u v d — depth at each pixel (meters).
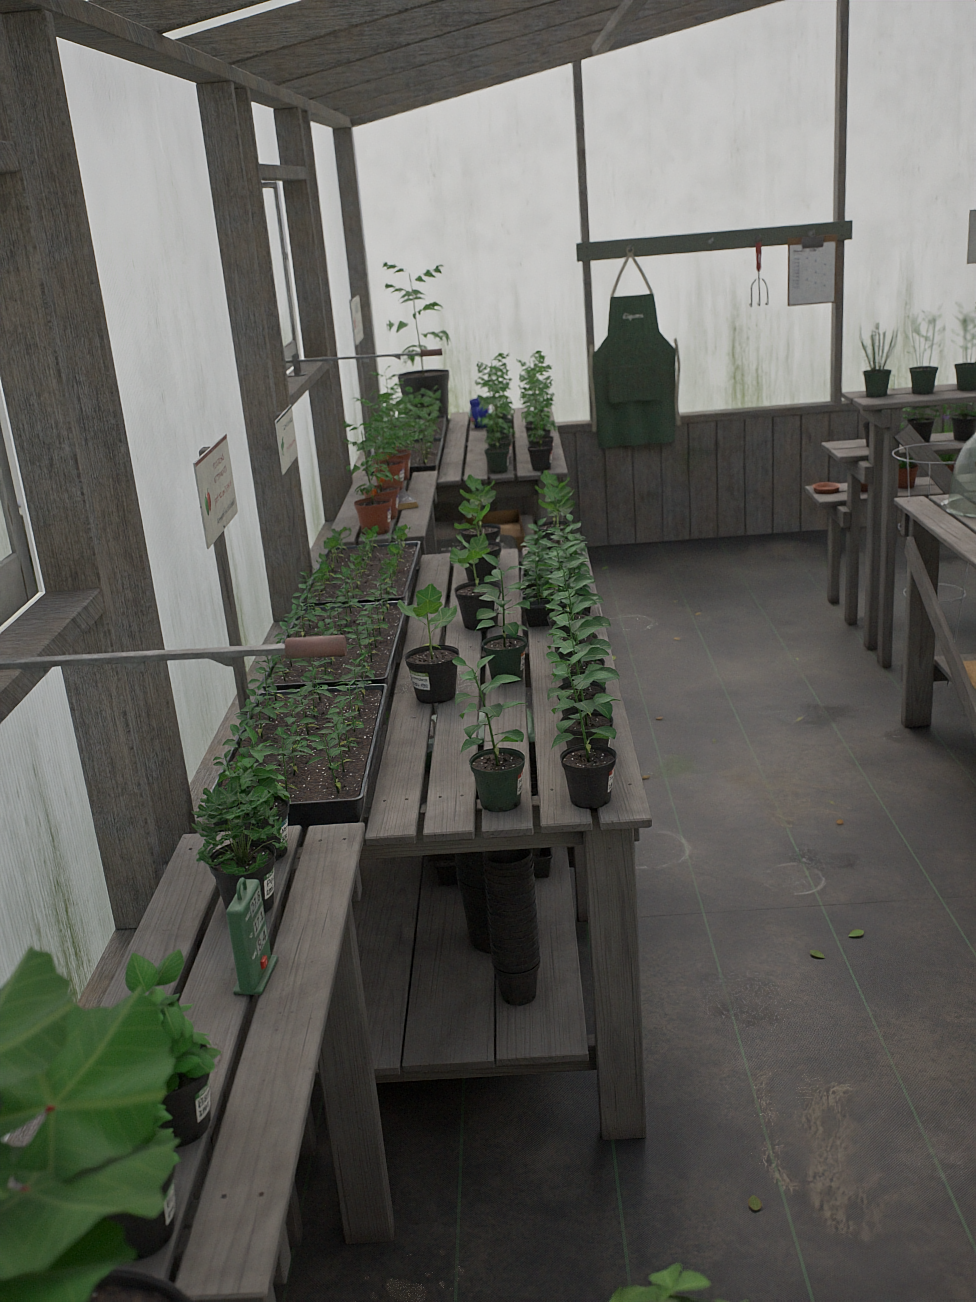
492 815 2.222
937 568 3.992
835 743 4.111
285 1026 1.618
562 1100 2.623
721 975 2.984
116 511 2.148
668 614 5.433
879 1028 2.758
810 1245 2.223
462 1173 2.451
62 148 1.948
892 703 4.373
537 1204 2.362
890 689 4.488
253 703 2.458
